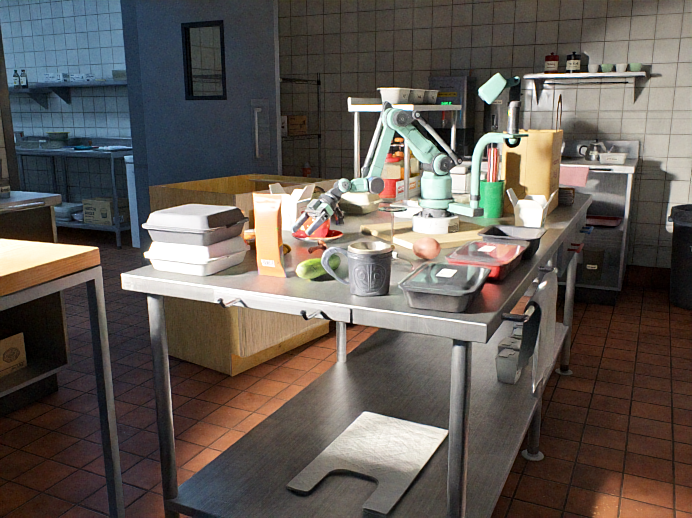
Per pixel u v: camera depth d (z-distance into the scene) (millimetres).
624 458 2360
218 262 1566
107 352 1326
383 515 1636
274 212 1484
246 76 3718
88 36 6291
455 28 4766
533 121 4665
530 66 4596
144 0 3915
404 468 1838
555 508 2069
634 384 2985
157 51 3952
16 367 2827
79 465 2335
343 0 5094
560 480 2224
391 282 1486
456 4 4728
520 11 4549
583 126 4527
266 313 3093
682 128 4268
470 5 4687
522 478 2237
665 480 2220
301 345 3498
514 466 2312
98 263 1282
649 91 4306
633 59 4307
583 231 2679
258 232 1514
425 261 1685
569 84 4510
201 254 1525
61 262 1191
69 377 3100
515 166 2386
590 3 4349
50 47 6535
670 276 4202
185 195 3060
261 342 3091
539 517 2024
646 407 2757
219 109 3845
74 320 3933
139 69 4103
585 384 2988
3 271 1096
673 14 4156
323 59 5273
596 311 4047
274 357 3333
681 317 3923
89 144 6205
